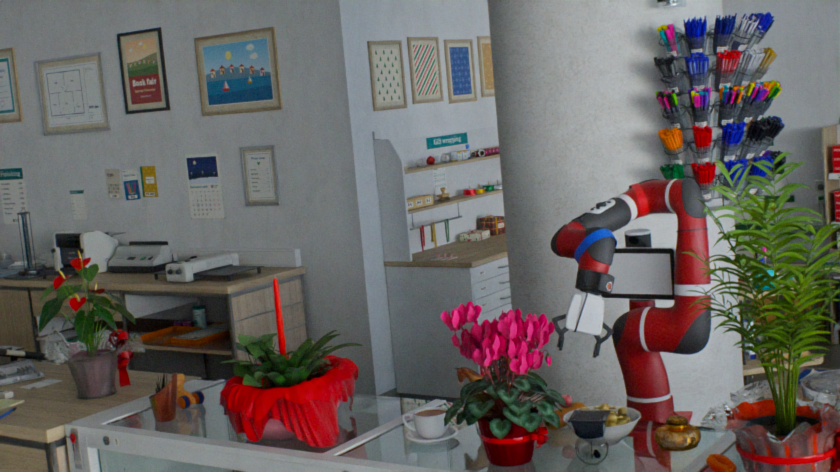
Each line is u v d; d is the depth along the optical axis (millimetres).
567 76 4118
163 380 3565
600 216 3333
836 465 2482
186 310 7734
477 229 7868
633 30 4048
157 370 7987
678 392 4211
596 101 4091
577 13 4070
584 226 3293
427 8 7383
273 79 6992
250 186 7226
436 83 7446
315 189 6940
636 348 3459
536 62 4183
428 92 7370
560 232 3244
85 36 7911
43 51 8186
